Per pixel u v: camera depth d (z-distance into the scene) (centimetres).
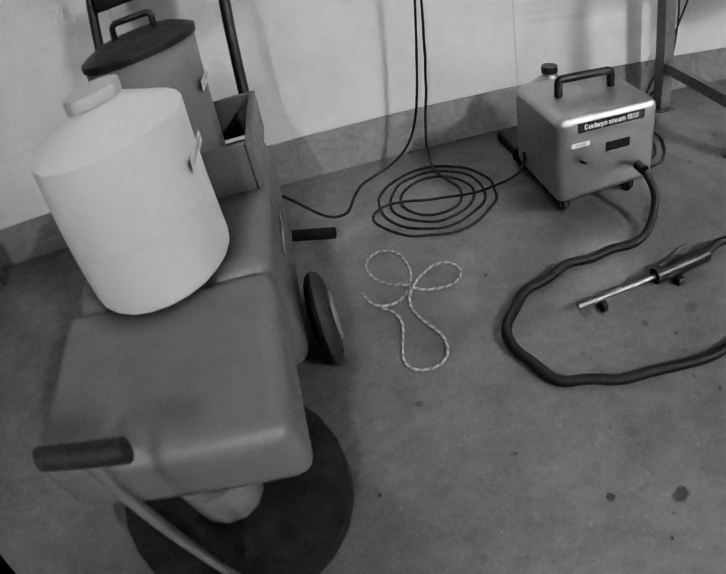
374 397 95.7
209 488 52.1
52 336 108.6
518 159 162.7
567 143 124.1
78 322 65.4
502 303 115.0
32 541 57.0
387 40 155.1
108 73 75.9
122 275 61.8
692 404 86.3
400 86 164.1
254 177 93.7
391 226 142.5
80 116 57.3
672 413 85.5
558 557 65.2
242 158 90.8
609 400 90.3
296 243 139.2
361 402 94.8
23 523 59.8
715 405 85.0
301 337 88.9
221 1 106.2
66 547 58.7
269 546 59.9
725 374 90.5
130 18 81.8
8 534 56.0
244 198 92.7
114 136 56.5
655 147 164.5
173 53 82.4
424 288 120.3
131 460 35.5
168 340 62.9
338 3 144.2
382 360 103.7
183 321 66.1
